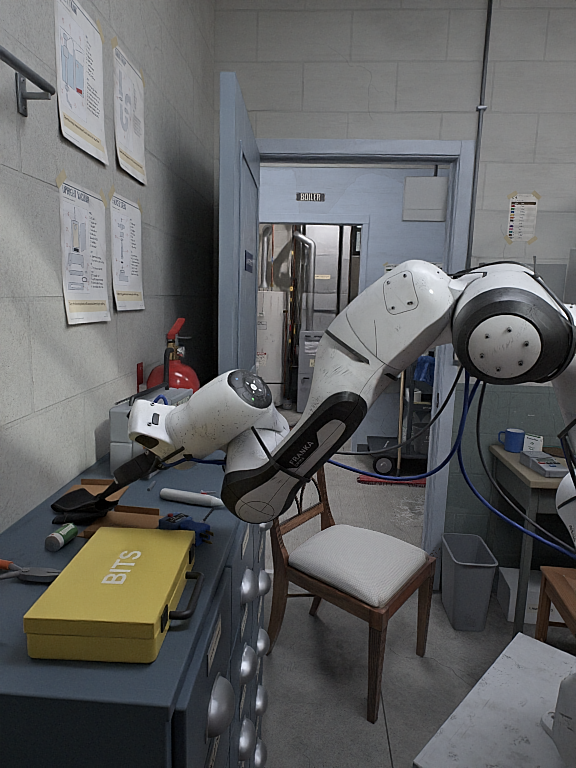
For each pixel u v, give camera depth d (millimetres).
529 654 923
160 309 1673
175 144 1771
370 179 4481
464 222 2355
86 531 842
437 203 2495
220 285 1570
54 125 977
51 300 990
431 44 2259
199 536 827
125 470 795
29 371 923
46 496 999
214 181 2412
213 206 2425
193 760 580
